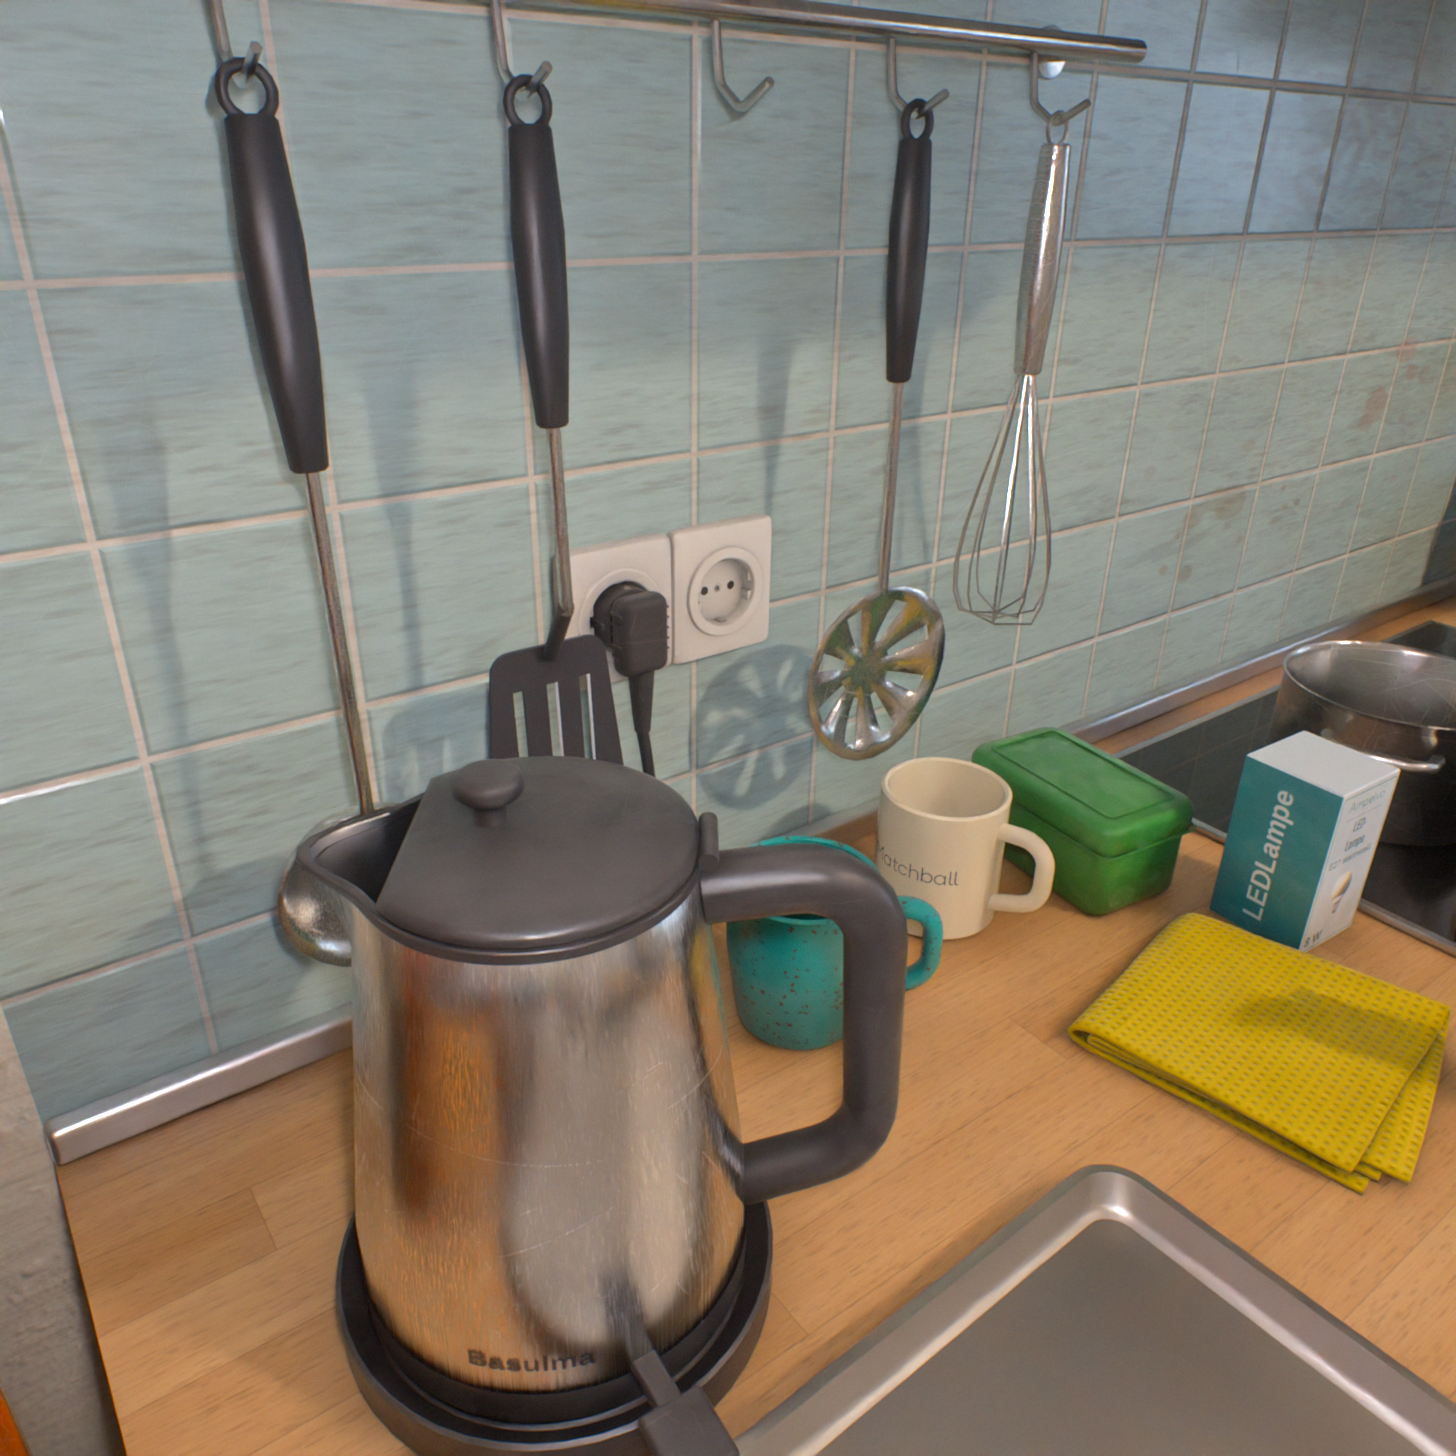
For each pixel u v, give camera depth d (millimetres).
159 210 434
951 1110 579
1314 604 1134
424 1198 384
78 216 420
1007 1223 517
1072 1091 592
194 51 422
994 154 671
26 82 397
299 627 527
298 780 554
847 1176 540
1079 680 932
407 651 564
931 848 677
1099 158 724
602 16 506
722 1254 434
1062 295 750
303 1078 593
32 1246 561
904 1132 565
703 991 398
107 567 469
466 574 567
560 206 451
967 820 667
